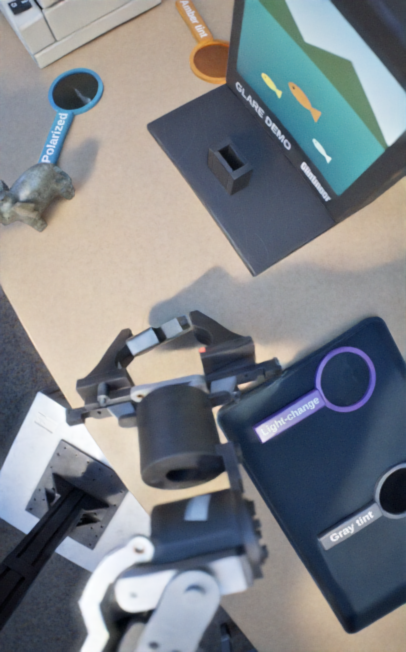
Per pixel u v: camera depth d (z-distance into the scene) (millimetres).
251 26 236
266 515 332
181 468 209
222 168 301
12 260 343
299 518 327
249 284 341
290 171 333
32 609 1216
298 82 237
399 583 323
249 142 334
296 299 340
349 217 343
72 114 342
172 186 345
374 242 342
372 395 332
